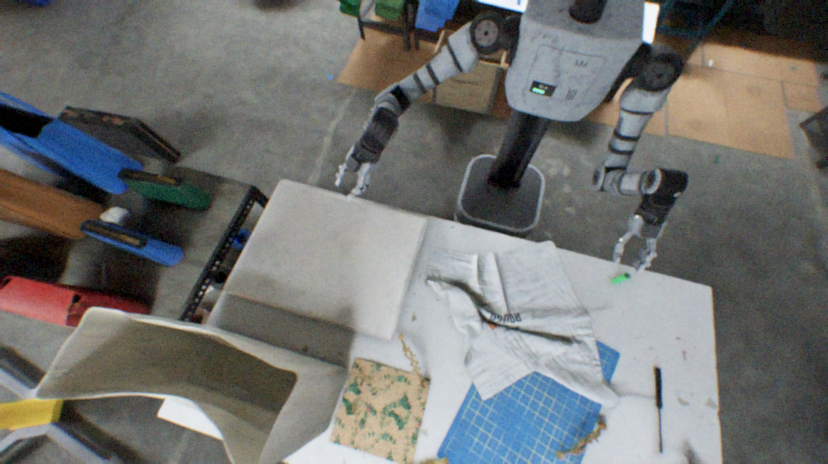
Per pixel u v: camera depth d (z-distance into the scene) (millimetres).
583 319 832
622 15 754
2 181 723
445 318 854
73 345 529
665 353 816
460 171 2025
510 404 772
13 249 896
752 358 1592
